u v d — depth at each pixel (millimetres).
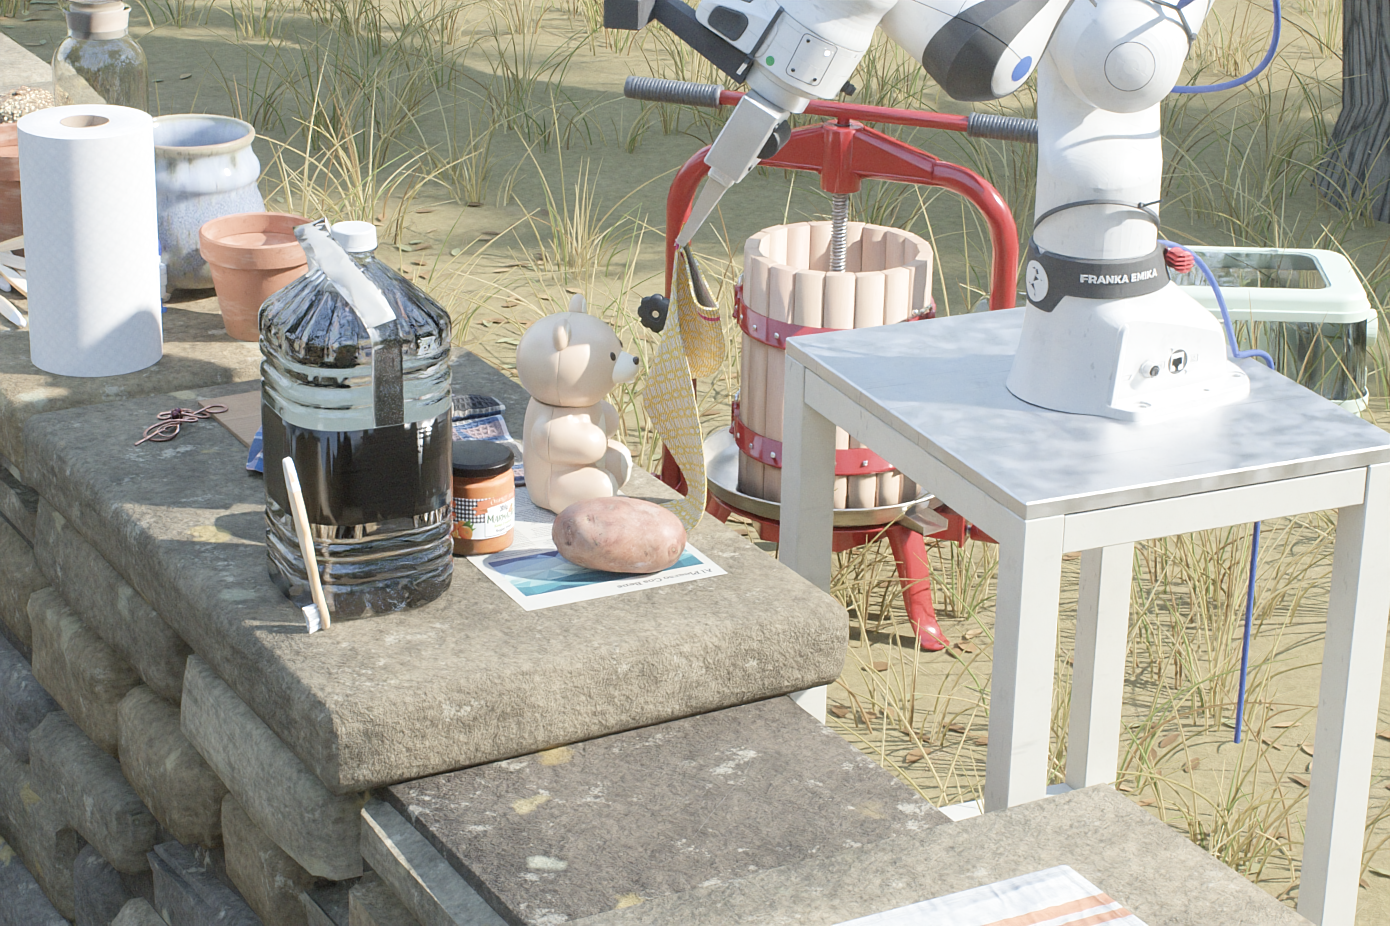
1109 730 3247
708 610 2434
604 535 2465
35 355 2926
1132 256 2752
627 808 2282
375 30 7086
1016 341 2966
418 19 6798
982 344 2956
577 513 2477
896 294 4004
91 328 2888
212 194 3070
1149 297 2776
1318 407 2811
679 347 2564
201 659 2560
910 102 6172
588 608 2432
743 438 4133
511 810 2275
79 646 2823
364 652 2348
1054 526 2599
